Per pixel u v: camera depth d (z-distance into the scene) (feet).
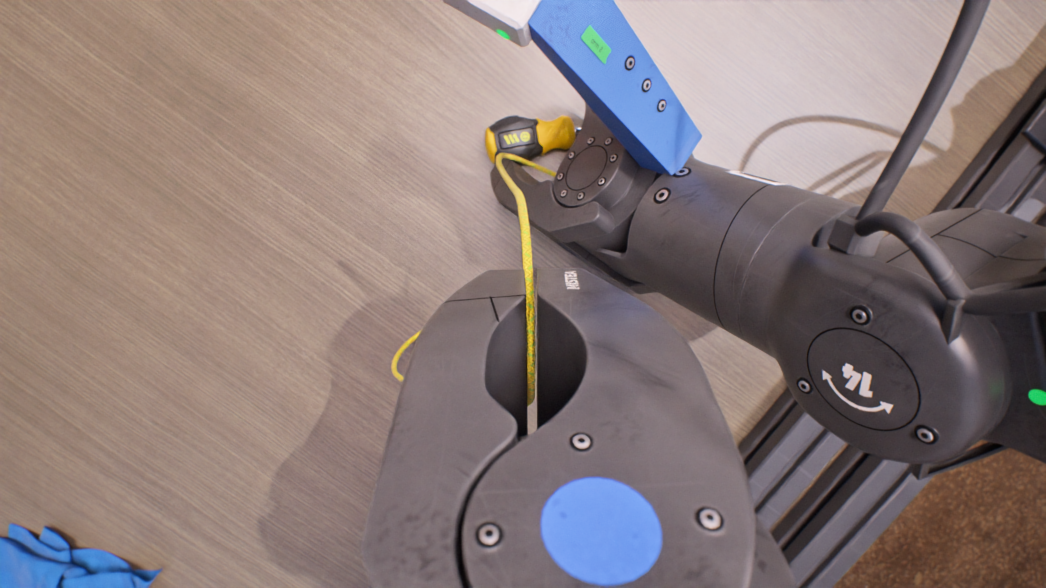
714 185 0.721
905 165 0.479
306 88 1.307
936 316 0.447
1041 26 1.226
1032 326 0.423
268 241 1.367
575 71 0.605
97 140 1.343
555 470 0.295
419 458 0.305
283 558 1.503
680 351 0.379
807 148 1.288
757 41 1.256
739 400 1.389
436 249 1.356
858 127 1.277
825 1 1.236
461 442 0.314
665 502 0.275
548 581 0.242
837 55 1.254
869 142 1.281
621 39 0.620
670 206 0.746
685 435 0.313
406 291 1.375
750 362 1.373
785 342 0.595
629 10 1.255
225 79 1.310
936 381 0.457
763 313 0.622
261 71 1.304
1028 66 1.241
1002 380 0.444
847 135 1.280
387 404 1.423
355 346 1.402
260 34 1.291
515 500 0.279
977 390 0.437
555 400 0.500
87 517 1.507
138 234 1.376
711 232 0.682
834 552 1.320
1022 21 1.226
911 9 1.232
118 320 1.413
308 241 1.364
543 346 0.496
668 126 0.729
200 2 1.284
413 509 0.276
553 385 0.495
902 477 1.284
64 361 1.437
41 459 1.484
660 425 0.320
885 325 0.480
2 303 1.418
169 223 1.369
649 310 0.438
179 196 1.358
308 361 1.412
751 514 0.268
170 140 1.337
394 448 0.311
